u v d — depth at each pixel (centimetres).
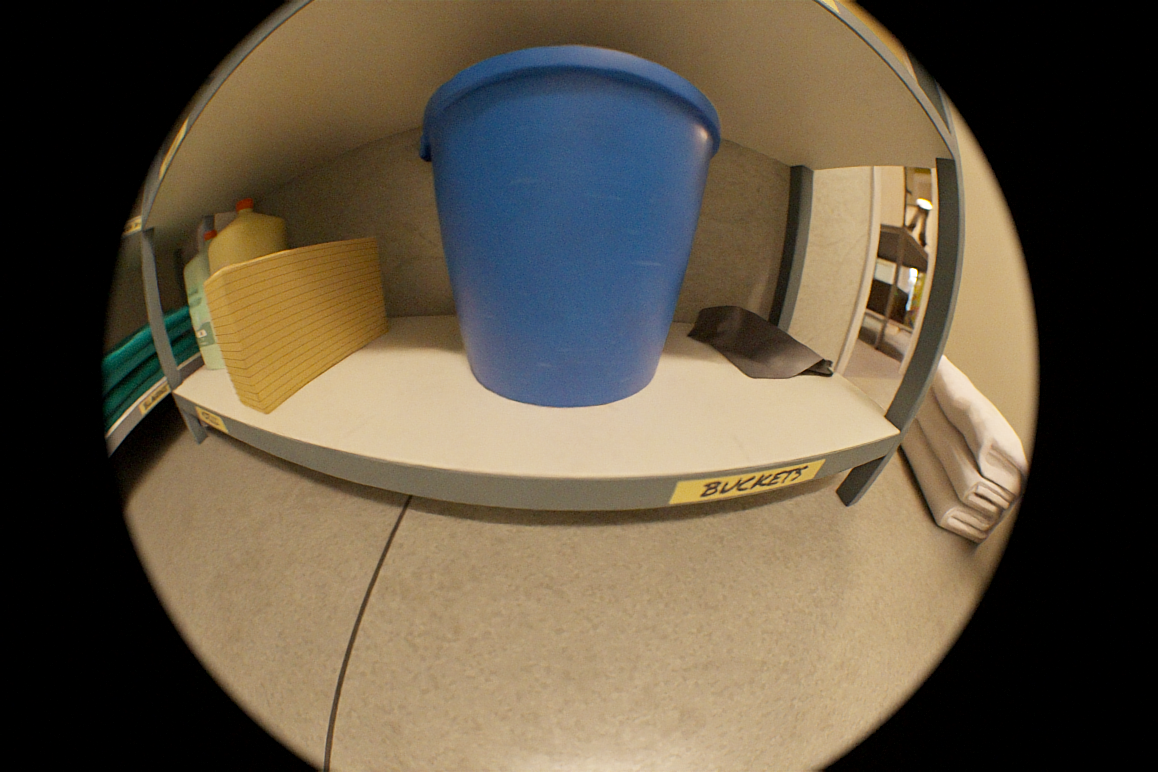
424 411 19.3
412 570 18.7
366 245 27.8
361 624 12.3
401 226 37.9
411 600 16.0
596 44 12.9
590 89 8.8
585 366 18.6
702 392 23.7
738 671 10.3
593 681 11.7
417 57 11.4
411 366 26.1
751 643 12.3
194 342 22.9
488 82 8.6
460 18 7.6
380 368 25.4
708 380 25.9
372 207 35.4
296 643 7.1
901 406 16.2
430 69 14.2
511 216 13.2
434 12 5.9
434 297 44.6
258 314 13.8
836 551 17.5
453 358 28.2
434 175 15.1
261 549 13.2
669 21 8.0
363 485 26.4
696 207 15.8
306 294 19.7
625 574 20.6
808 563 17.7
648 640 14.6
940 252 7.9
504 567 20.8
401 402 20.1
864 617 8.7
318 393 20.0
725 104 19.3
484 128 10.5
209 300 9.7
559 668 12.7
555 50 7.0
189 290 13.0
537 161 11.2
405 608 15.2
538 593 18.8
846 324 46.3
